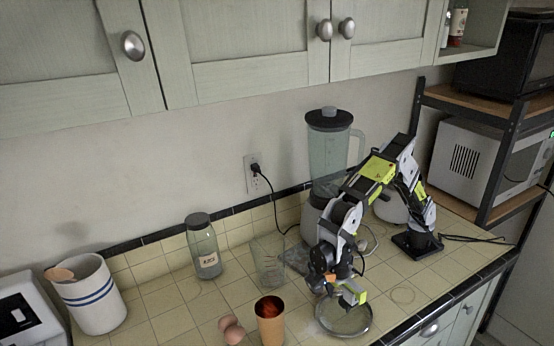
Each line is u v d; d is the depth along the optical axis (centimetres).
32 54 44.3
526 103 102.6
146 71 52.0
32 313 80.7
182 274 105.8
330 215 75.6
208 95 59.0
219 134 95.9
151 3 48.4
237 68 59.7
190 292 99.6
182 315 92.8
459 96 123.7
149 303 96.2
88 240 88.9
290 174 117.8
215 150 97.5
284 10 60.3
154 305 95.6
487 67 115.3
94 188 83.8
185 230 102.4
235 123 97.1
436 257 112.5
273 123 104.3
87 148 79.0
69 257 88.2
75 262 85.2
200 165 97.0
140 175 88.7
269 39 61.2
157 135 86.5
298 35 64.0
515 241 178.9
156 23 49.8
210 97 59.4
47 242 83.5
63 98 47.7
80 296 79.1
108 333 88.0
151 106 54.6
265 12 58.6
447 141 137.7
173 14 50.5
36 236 81.5
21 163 73.2
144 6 48.1
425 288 101.1
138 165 87.3
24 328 81.3
